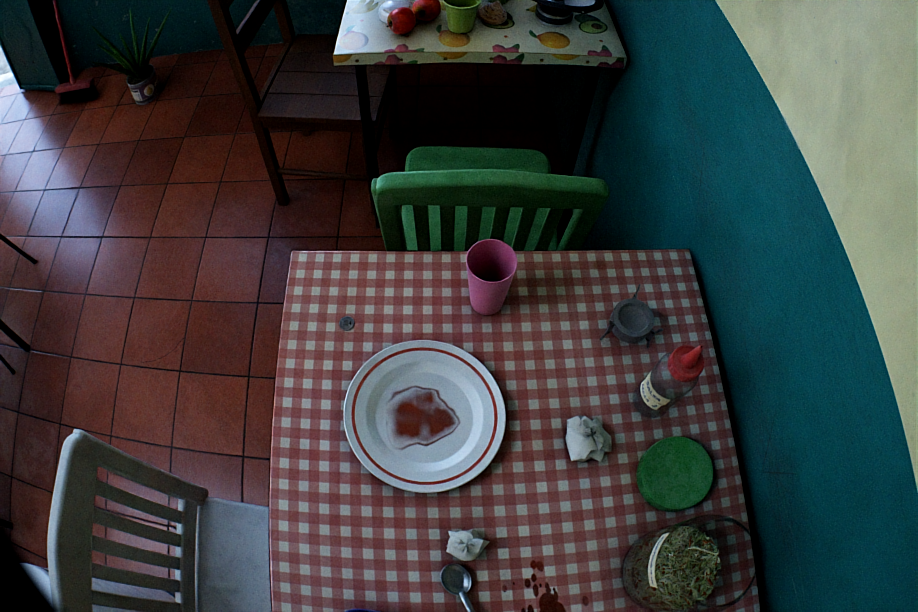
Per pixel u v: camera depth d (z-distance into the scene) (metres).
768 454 0.713
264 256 1.711
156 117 2.017
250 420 1.390
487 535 0.669
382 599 0.592
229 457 1.311
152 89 2.037
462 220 1.364
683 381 0.687
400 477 0.687
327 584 0.591
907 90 0.457
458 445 0.738
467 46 1.260
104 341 1.420
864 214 0.542
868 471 0.492
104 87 2.102
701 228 0.976
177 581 0.704
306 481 0.676
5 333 1.191
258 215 1.800
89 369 1.350
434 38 1.267
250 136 2.007
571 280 0.925
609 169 1.530
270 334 1.558
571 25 1.362
